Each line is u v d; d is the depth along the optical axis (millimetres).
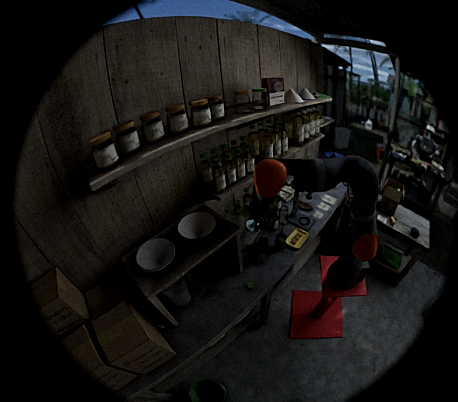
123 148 548
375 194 652
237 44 845
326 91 3567
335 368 1144
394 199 1427
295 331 1511
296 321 1589
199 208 998
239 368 1291
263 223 894
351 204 824
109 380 460
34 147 408
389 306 1471
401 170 3625
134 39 502
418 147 3631
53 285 492
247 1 746
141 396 647
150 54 590
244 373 1250
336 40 1272
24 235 453
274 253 1172
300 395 1010
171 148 600
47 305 423
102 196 721
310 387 1054
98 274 815
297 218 1368
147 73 630
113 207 780
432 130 2016
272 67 1109
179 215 1097
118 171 498
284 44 1074
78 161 583
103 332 527
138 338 534
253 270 1091
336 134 4401
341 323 1478
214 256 1188
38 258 527
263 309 1360
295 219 1362
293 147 1368
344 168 731
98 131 600
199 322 861
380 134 5717
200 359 1198
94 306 671
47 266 572
